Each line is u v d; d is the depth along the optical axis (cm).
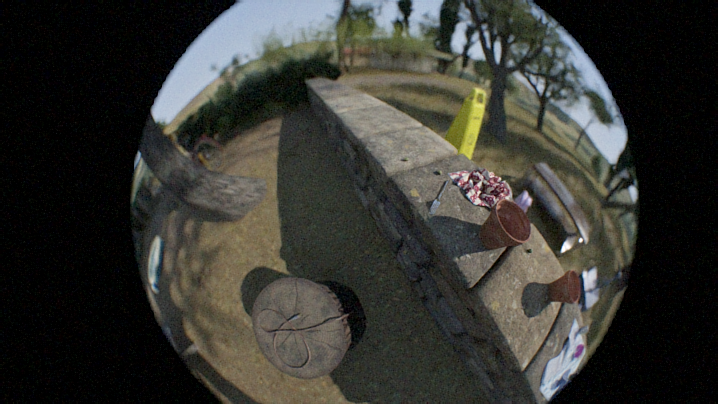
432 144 66.4
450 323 54.5
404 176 51.9
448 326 61.8
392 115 85.9
